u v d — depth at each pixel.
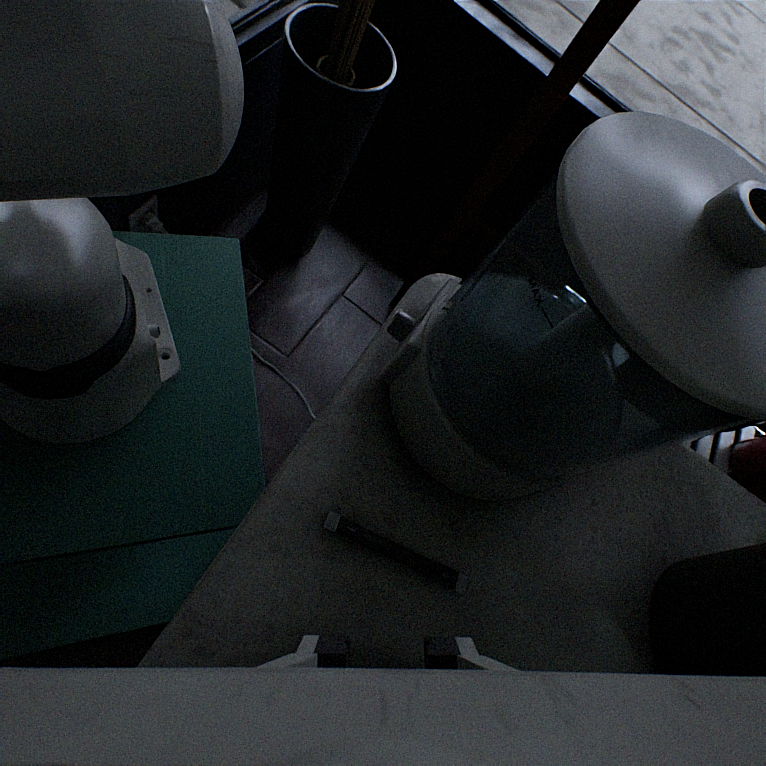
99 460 0.485
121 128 0.219
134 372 0.461
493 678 0.107
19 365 0.362
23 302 0.297
